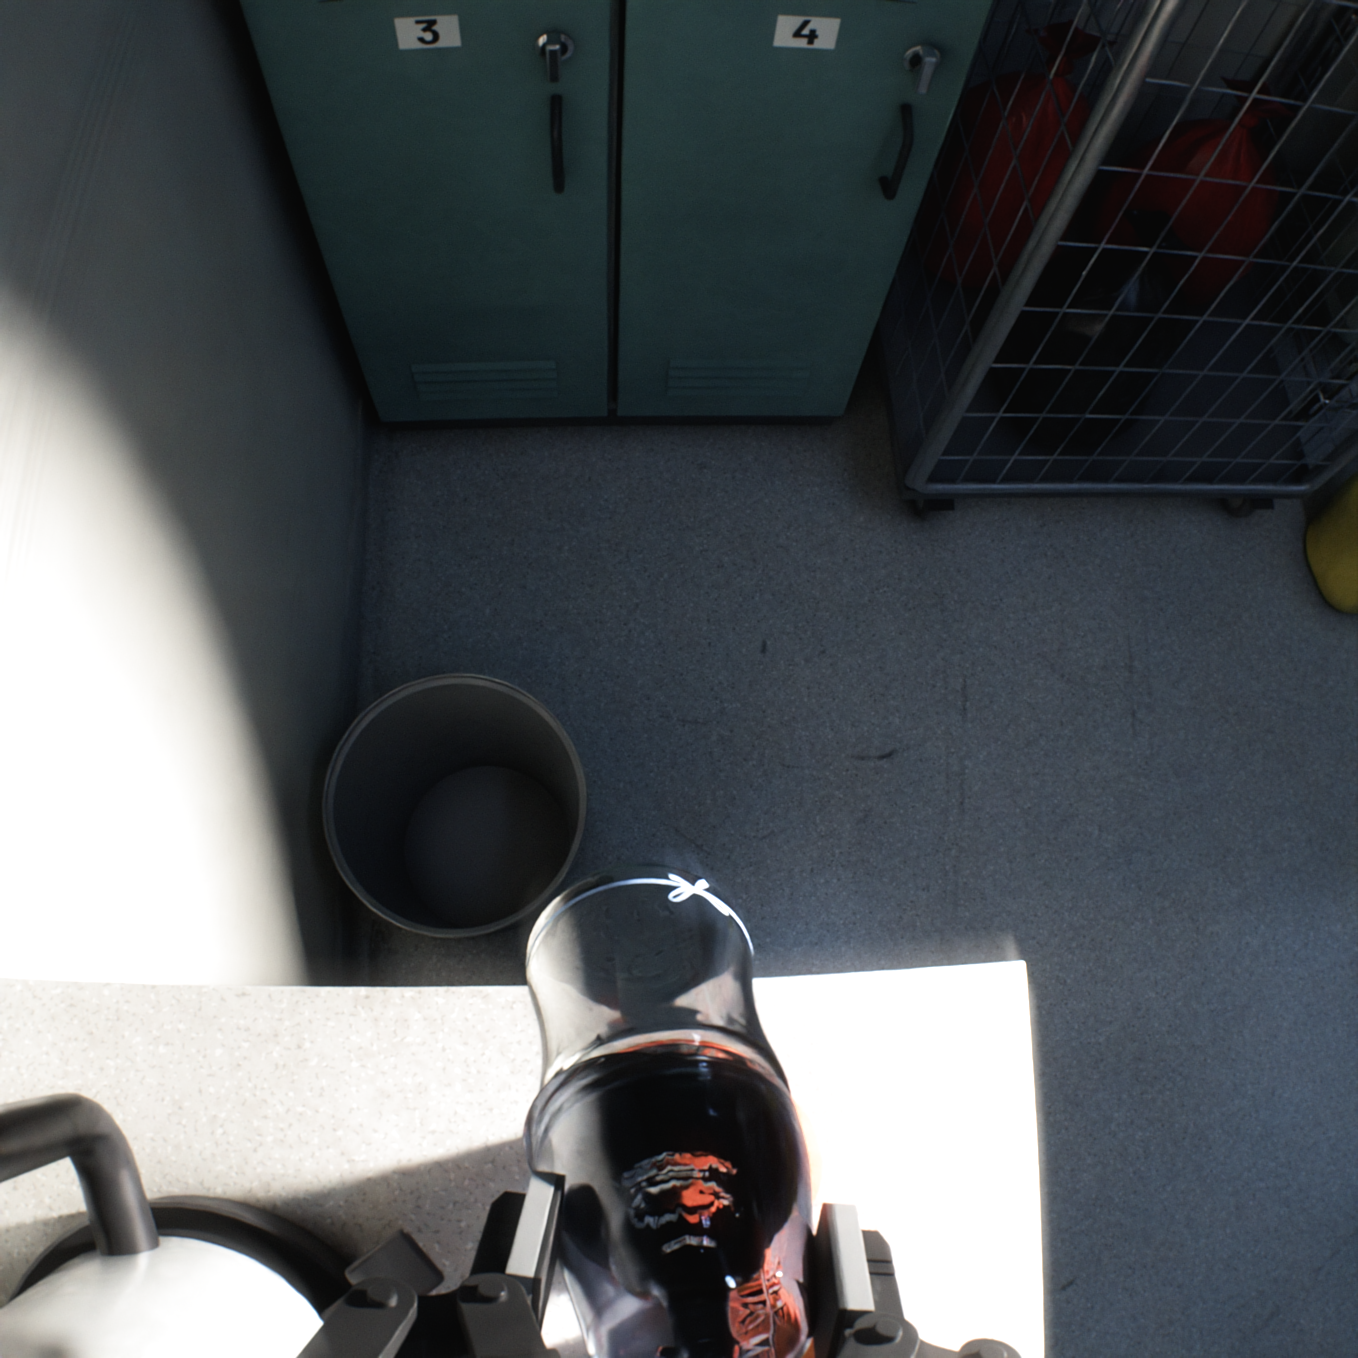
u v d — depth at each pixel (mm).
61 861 587
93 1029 433
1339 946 1383
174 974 750
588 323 1229
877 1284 202
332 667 1279
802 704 1434
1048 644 1479
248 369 951
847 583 1485
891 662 1457
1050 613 1492
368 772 1167
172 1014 438
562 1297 417
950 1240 432
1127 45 699
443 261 1105
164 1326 302
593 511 1492
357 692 1390
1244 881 1402
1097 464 1409
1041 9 1329
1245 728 1463
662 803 1388
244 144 897
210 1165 422
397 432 1508
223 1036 437
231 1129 427
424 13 790
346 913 1288
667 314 1219
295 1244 395
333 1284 394
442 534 1470
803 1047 452
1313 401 1458
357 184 980
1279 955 1376
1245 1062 1333
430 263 1106
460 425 1505
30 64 508
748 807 1393
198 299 813
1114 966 1362
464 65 849
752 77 881
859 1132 443
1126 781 1431
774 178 1008
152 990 440
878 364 1584
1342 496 1462
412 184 988
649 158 976
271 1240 397
